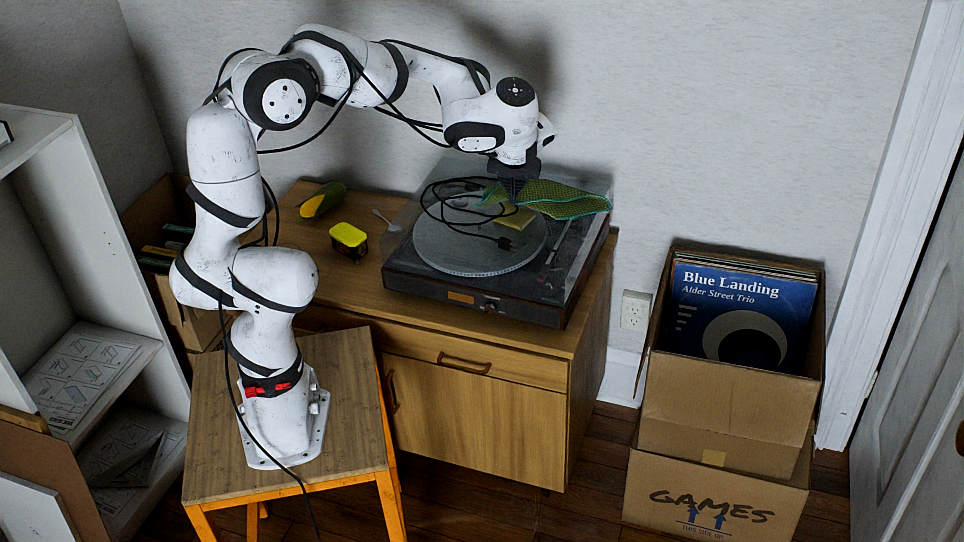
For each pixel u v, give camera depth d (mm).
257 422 1482
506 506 2106
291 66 1220
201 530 1507
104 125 2116
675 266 1874
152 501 2133
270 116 1212
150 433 2233
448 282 1727
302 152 2192
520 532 2046
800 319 1843
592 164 1902
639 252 2016
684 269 1870
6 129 1546
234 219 1288
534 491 2137
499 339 1710
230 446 1536
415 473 2199
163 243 2374
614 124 1815
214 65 2104
